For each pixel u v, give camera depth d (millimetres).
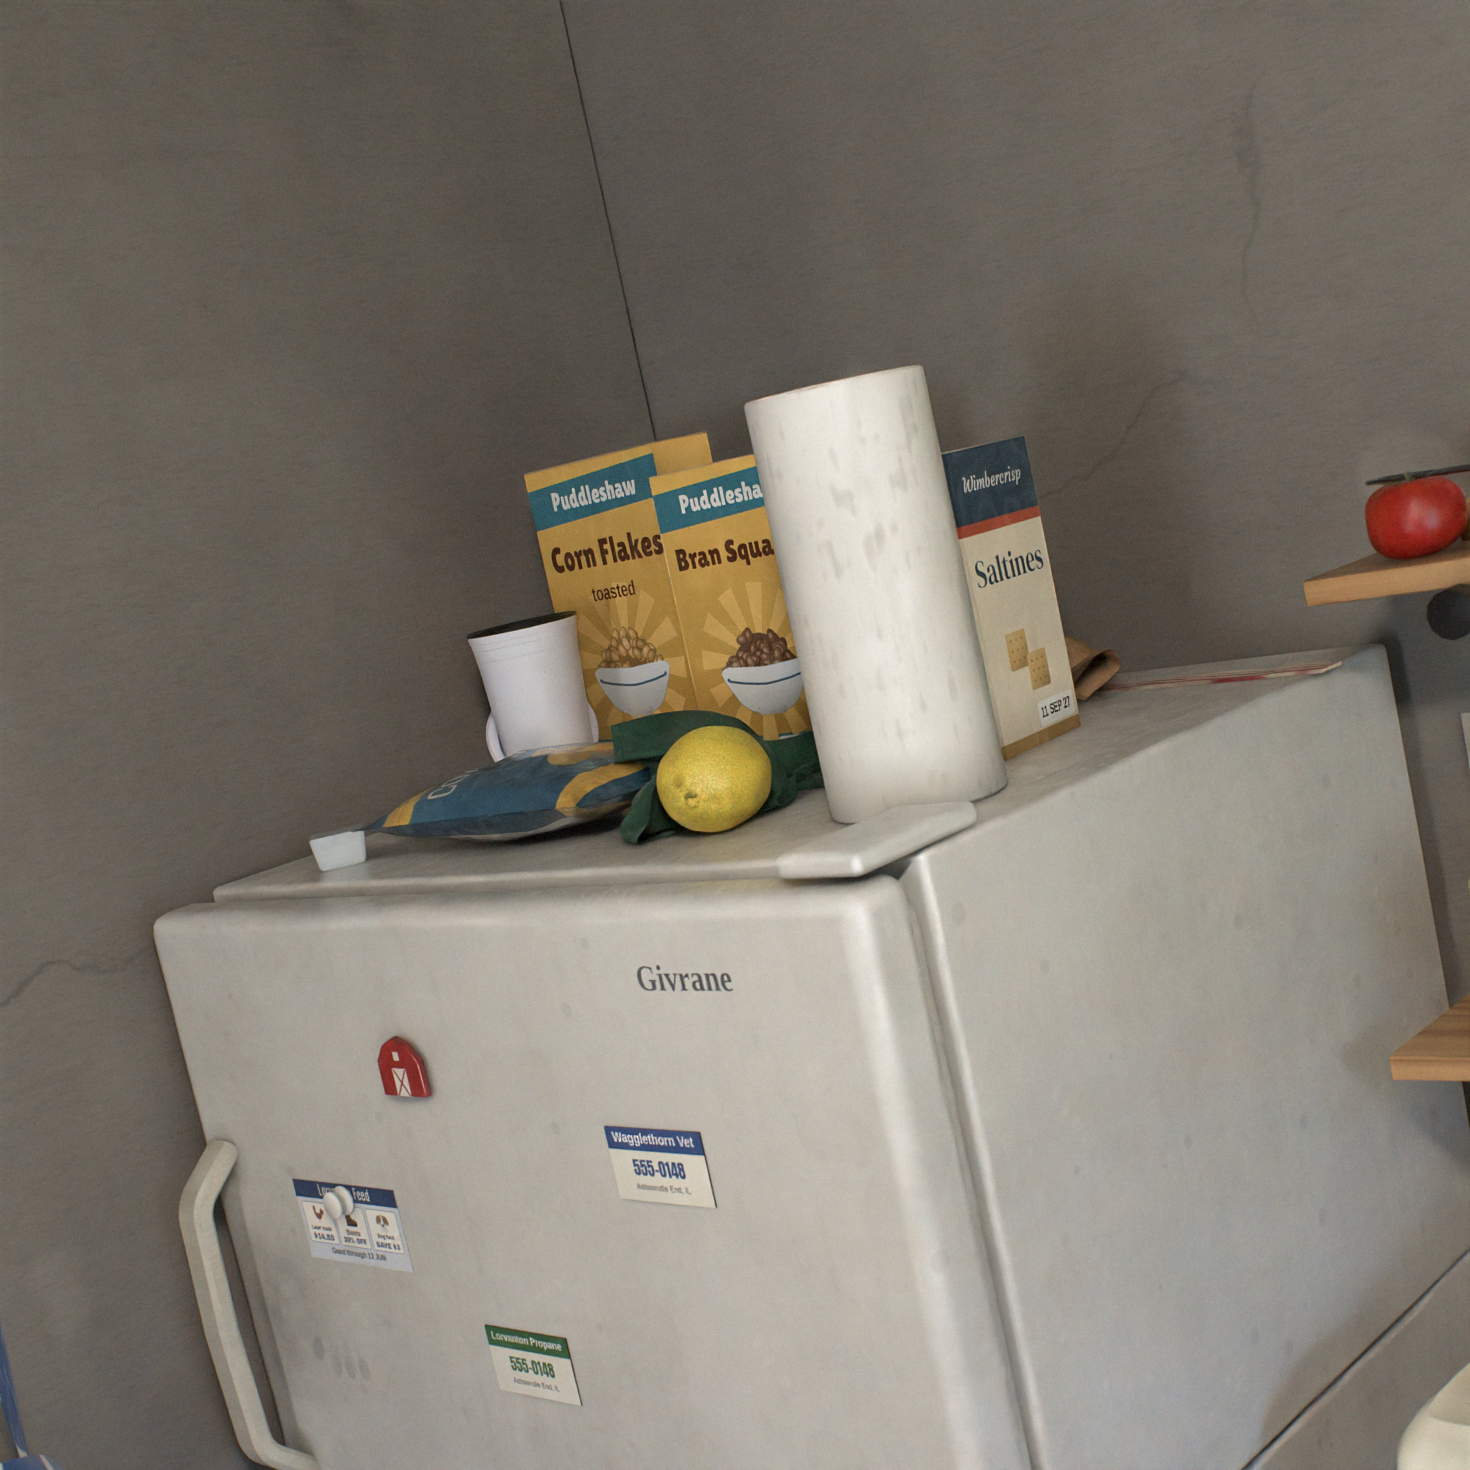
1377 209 1697
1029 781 1441
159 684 1816
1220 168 1778
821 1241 1311
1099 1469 1360
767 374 2149
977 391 1989
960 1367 1271
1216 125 1772
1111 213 1855
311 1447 1766
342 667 1955
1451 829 1773
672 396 2240
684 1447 1443
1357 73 1682
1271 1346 1520
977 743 1410
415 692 2013
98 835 1763
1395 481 1525
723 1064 1333
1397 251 1694
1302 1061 1580
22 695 1724
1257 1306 1510
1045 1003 1357
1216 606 1874
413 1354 1633
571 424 2183
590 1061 1417
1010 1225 1313
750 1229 1351
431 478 2047
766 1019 1300
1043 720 1595
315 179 1976
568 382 2184
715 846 1459
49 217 1775
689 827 1498
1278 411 1794
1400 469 1734
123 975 1769
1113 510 1921
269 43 1950
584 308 2209
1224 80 1758
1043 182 1893
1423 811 1787
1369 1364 1620
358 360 1995
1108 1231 1387
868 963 1243
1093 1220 1376
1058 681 1616
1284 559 1820
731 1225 1362
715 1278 1383
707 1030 1336
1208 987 1495
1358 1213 1624
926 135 1962
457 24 2115
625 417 2238
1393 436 1731
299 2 1977
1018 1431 1323
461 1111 1522
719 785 1472
